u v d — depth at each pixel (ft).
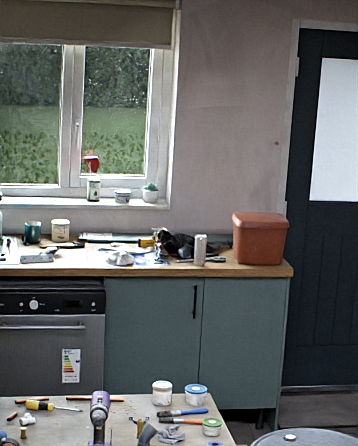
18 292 17.111
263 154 19.797
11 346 17.361
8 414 13.651
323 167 20.280
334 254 20.892
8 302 17.109
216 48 18.967
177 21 18.966
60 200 19.259
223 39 18.948
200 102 19.202
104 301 17.510
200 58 18.953
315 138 20.063
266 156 19.823
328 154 20.224
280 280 18.595
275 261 18.552
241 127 19.534
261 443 13.449
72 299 17.364
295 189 20.240
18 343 17.376
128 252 18.386
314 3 19.147
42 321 17.364
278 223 18.297
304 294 20.996
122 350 18.270
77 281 17.764
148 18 18.687
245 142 19.641
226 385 18.957
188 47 18.838
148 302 18.121
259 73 19.303
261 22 19.020
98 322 17.609
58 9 18.250
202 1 18.644
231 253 19.022
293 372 21.418
